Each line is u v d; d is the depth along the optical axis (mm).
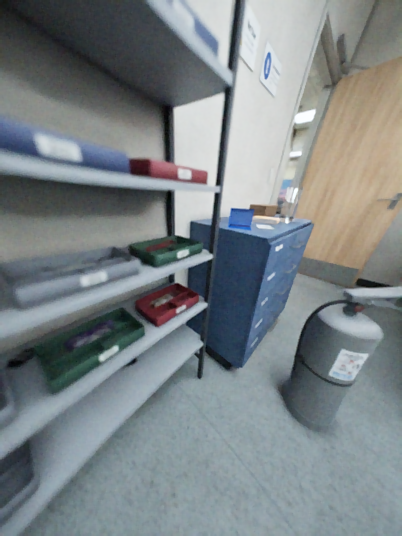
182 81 536
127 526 685
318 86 3314
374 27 1963
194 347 929
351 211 2144
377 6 1944
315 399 868
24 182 502
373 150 1953
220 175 624
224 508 720
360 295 703
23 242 533
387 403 1108
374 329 712
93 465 788
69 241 605
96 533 679
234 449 841
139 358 855
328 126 2104
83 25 423
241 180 1269
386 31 1930
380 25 1944
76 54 517
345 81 1981
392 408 1090
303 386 893
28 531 692
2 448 404
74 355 554
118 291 460
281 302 1413
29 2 410
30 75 473
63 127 525
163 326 696
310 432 929
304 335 899
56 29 452
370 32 1978
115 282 479
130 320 674
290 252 1057
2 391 469
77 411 673
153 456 807
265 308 1045
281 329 1534
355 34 1891
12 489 543
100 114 574
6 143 295
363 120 1954
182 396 1001
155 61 476
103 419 653
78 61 521
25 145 306
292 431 920
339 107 2031
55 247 585
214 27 784
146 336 646
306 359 855
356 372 771
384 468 877
